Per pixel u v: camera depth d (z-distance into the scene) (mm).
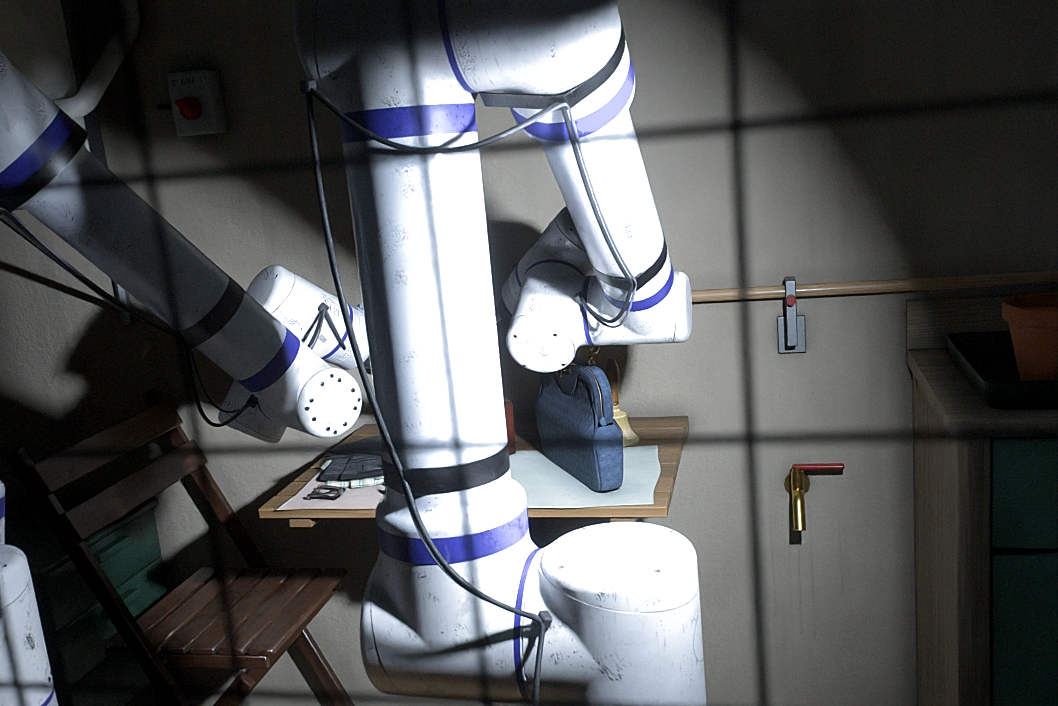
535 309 1372
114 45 1912
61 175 1131
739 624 2033
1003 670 1485
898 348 1839
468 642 988
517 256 1954
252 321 1303
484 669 183
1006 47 1688
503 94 928
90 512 1816
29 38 1779
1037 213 1737
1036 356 1471
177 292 1238
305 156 2000
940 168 1753
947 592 1567
